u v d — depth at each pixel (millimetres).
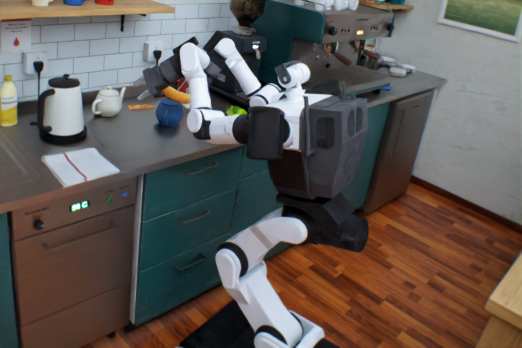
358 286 2491
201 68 1646
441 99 3510
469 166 3405
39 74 1860
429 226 3145
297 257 2683
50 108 1706
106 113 1999
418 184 3716
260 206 2276
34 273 1519
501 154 3222
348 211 1520
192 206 1932
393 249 2851
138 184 1748
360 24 2544
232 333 1854
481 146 3323
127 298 1872
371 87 2715
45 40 1903
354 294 2426
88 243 1641
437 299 2437
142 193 1740
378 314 2296
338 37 2434
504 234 3127
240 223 2206
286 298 2349
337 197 1542
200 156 1839
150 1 2098
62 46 1964
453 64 3410
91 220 1619
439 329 2221
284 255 2688
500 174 3240
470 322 2280
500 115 3199
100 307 1782
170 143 1856
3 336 1480
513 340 1122
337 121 1359
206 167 1915
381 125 2927
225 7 2531
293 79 1479
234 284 1733
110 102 1986
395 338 2146
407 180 3460
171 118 1973
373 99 2741
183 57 1651
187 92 2304
